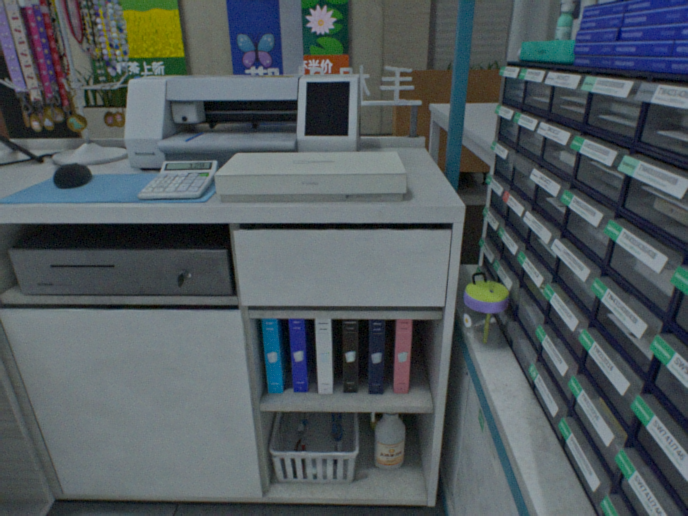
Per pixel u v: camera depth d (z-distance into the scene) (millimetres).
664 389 435
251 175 781
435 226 963
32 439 1019
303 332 957
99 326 892
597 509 549
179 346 906
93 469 1051
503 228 950
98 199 824
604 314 549
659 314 432
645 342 485
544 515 547
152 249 842
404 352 970
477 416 850
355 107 960
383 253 813
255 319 952
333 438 1234
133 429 998
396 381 1001
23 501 1075
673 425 466
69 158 1088
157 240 876
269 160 874
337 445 1192
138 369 932
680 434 470
